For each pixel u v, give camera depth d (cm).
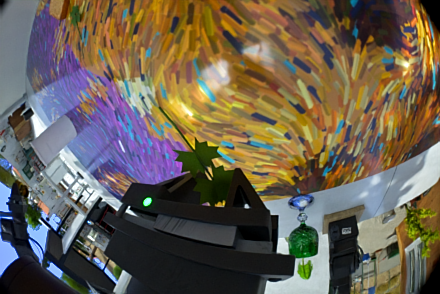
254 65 19.2
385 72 11.4
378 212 30.1
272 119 23.6
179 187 9.4
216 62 20.3
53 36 19.6
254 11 14.3
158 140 33.5
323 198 32.1
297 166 28.0
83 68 25.4
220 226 5.6
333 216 34.2
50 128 33.4
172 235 6.3
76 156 57.8
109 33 19.5
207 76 22.0
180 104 26.3
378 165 21.1
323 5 10.5
